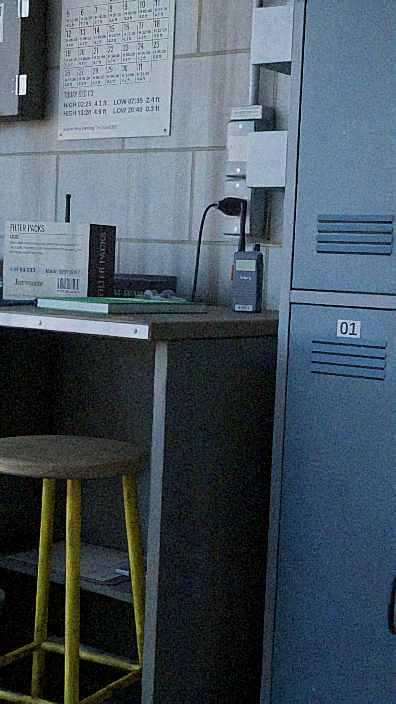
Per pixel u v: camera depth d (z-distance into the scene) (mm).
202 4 2465
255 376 1961
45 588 2210
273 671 1875
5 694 1970
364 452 1760
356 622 1779
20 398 2656
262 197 2362
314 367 1806
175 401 1783
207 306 2430
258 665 2045
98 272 2289
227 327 1872
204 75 2469
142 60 2563
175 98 2517
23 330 2646
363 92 1739
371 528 1758
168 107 2524
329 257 1785
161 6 2526
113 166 2631
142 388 2577
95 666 2724
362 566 1769
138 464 1984
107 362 2637
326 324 1792
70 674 1906
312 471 1817
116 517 2637
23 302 2063
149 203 2572
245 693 2018
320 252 1794
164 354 1761
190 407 1816
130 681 2063
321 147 1786
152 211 2567
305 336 1816
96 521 2675
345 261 1768
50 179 2751
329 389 1793
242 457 1948
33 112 2726
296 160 1815
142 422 2581
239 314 2105
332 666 1808
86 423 2682
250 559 1995
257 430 1980
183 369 1793
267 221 2372
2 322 1898
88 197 2680
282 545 1856
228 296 2452
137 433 2591
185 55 2497
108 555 2571
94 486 2674
